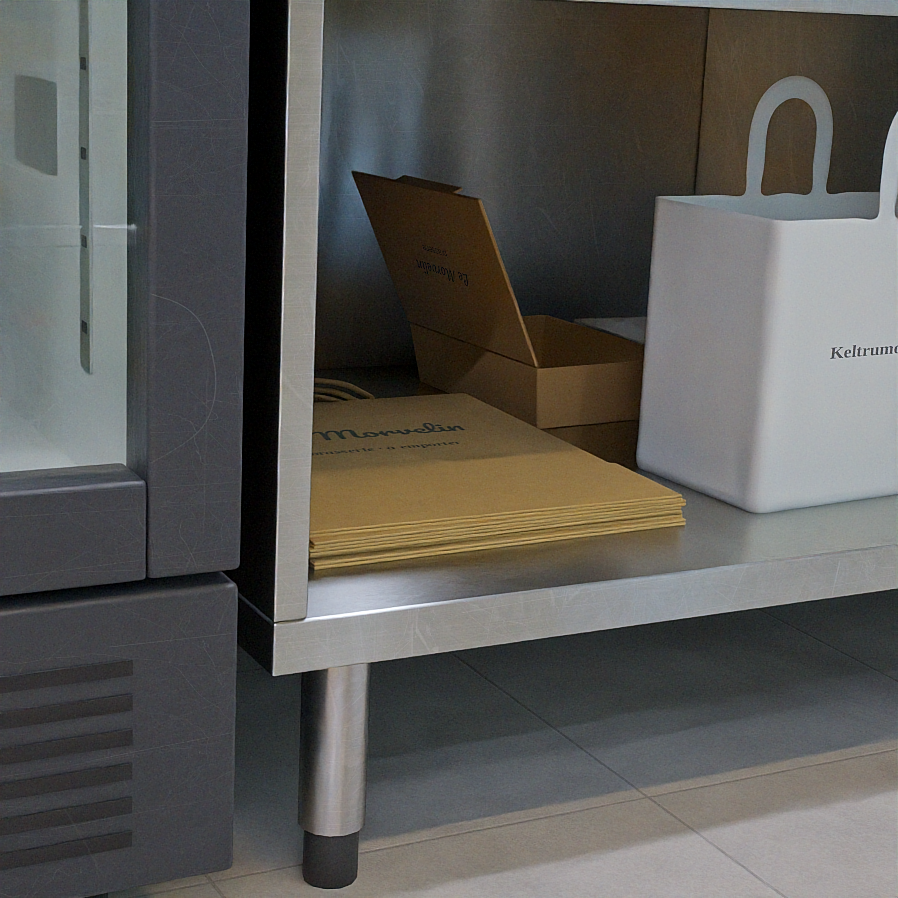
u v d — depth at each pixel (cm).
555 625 101.1
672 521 113.4
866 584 111.4
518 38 156.9
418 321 149.8
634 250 167.7
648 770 120.6
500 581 101.2
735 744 125.5
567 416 138.5
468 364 144.5
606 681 136.1
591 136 162.7
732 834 111.8
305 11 85.6
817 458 118.9
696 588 105.2
